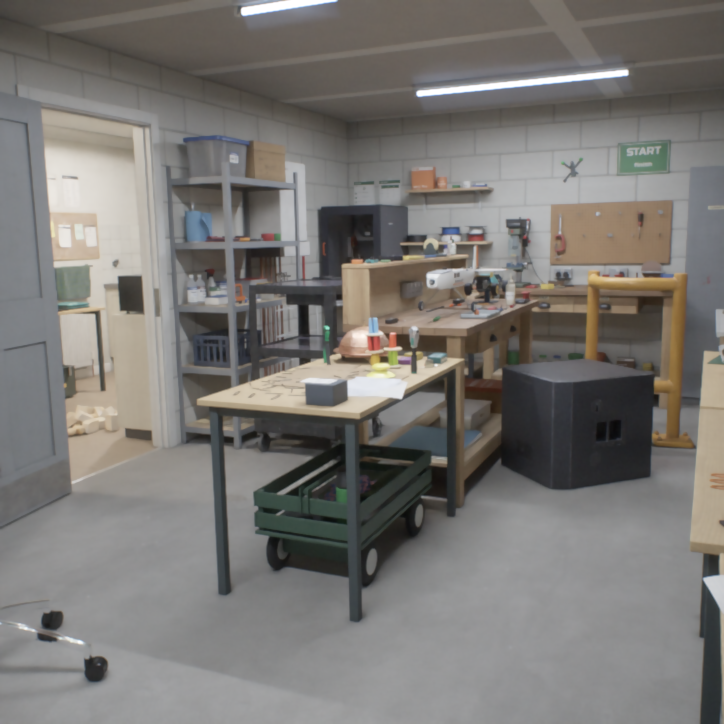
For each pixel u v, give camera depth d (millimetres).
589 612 2756
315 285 4645
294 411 2658
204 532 3579
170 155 4925
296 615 2773
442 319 4057
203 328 5336
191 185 5127
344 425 2626
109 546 3437
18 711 2240
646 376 4159
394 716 2179
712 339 5881
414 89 5534
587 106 6370
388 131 7099
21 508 3807
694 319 5912
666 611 2754
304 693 2297
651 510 3755
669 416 4898
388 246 6742
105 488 4249
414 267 4713
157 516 3800
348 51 4511
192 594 2954
